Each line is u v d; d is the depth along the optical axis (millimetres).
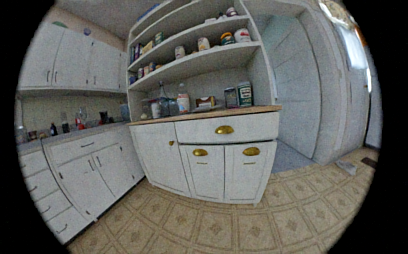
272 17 635
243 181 386
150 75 493
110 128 554
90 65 424
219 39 451
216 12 386
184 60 403
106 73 625
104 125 484
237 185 402
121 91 864
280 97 1146
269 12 379
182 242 230
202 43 363
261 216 301
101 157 422
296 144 796
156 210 464
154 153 573
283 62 844
